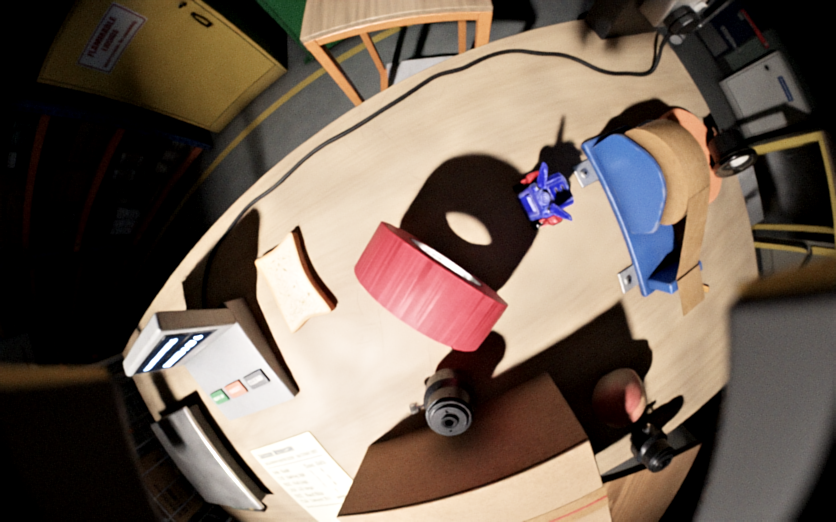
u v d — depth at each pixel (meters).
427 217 0.316
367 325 0.351
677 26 0.107
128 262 1.518
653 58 0.207
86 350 1.318
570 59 0.242
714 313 0.259
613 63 0.230
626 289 0.284
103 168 0.692
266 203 0.347
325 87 1.112
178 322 0.244
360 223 0.330
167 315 0.232
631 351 0.298
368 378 0.365
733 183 0.213
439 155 0.301
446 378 0.296
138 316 1.682
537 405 0.269
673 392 0.292
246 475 0.455
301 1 0.656
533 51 0.246
